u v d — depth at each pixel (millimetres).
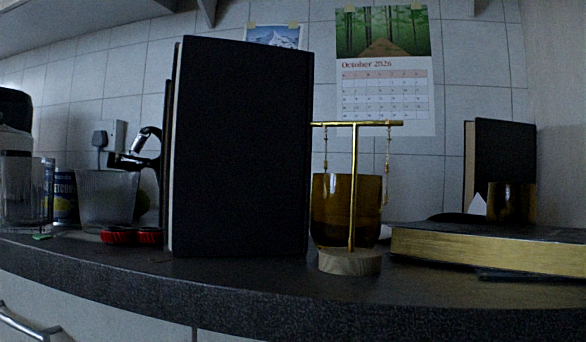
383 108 858
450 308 244
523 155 661
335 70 892
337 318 267
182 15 1020
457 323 241
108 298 329
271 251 424
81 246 398
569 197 512
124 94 1074
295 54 431
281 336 279
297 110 433
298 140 434
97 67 1113
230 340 333
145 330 362
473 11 775
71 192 532
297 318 276
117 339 374
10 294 436
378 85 861
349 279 329
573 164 498
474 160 685
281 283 310
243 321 288
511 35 766
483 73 789
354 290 294
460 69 805
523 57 758
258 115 416
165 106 503
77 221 540
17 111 928
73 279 343
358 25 874
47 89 1189
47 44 1199
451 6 808
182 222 390
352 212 367
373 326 259
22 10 886
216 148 401
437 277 333
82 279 339
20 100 939
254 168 416
